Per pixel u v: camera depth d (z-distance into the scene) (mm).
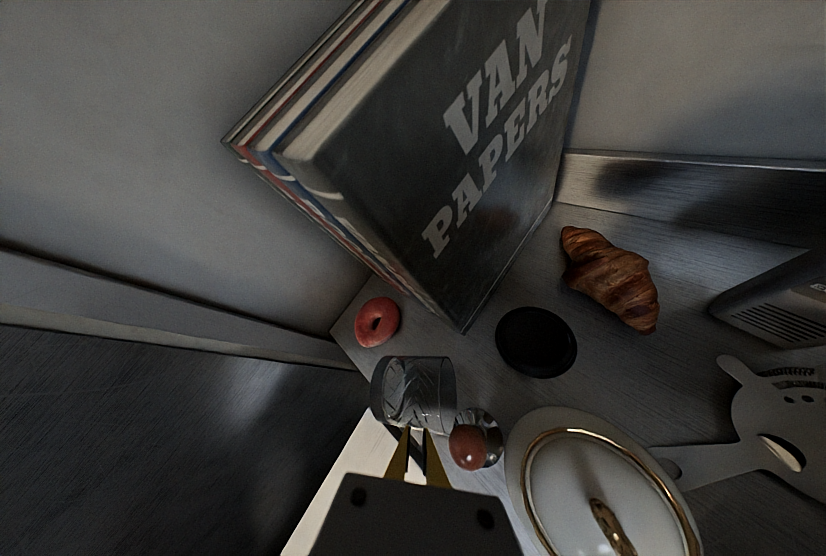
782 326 179
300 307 379
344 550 65
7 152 154
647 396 217
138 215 208
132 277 223
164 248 230
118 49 167
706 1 152
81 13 152
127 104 179
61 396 225
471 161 146
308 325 408
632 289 226
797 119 168
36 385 210
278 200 285
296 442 540
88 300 201
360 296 448
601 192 295
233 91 217
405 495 86
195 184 226
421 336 351
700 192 230
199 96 203
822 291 146
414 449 404
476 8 99
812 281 146
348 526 72
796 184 186
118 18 161
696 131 205
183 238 237
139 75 177
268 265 312
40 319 197
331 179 86
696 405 202
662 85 195
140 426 287
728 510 172
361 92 98
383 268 222
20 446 220
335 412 607
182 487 369
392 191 110
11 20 138
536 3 124
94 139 176
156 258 229
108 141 180
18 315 188
